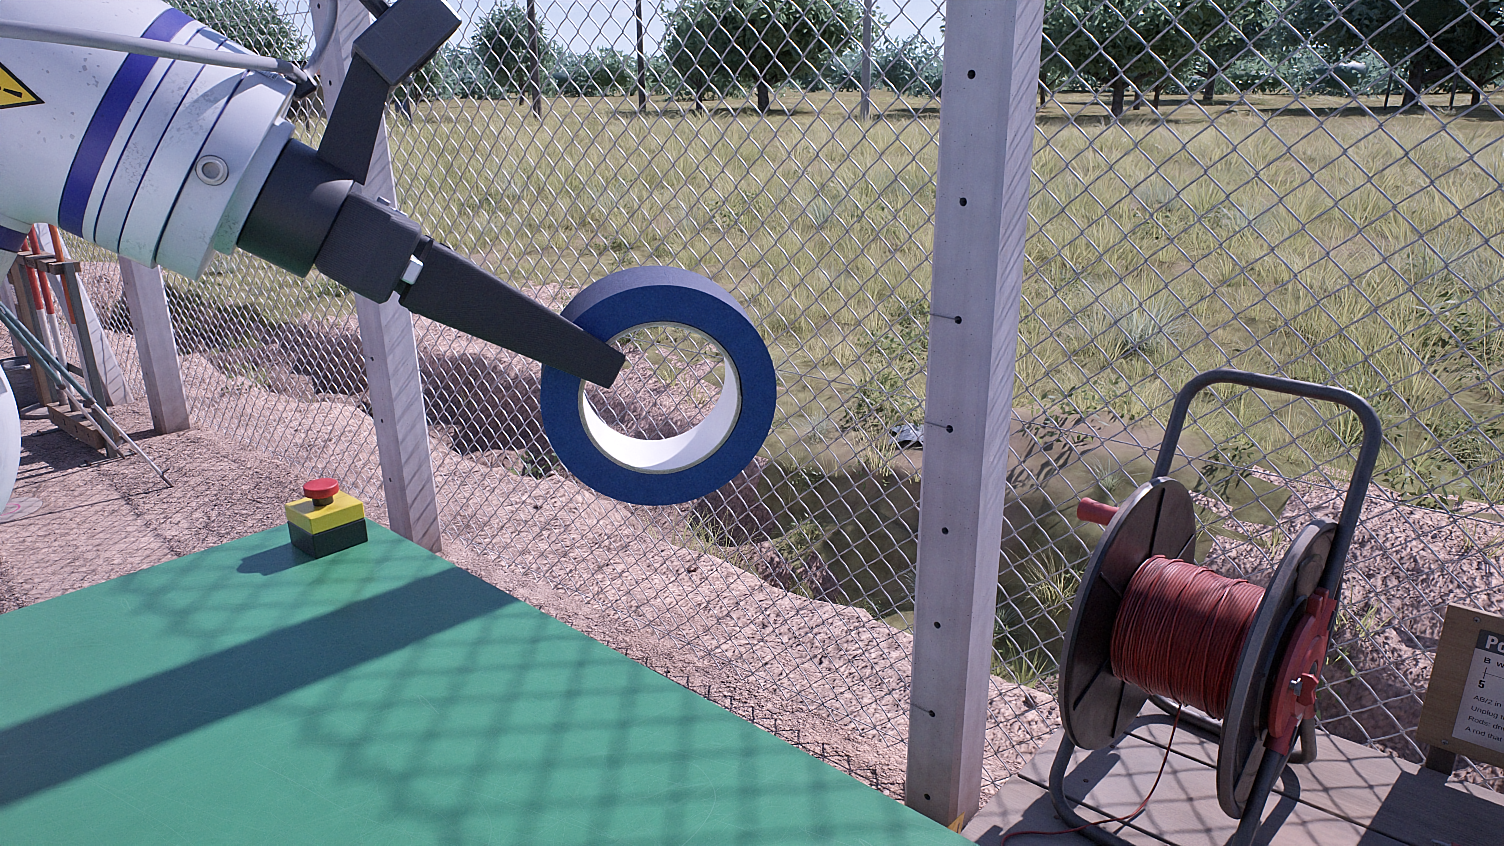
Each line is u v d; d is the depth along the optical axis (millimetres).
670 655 2635
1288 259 7552
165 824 774
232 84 384
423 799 798
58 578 3080
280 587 1137
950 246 1658
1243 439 3543
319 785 815
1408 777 1217
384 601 1104
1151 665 1099
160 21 379
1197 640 1063
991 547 1839
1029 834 1132
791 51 41859
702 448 519
